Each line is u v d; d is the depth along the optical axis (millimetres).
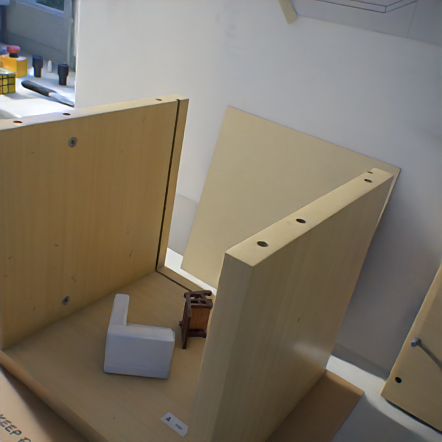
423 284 866
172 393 746
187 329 807
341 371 901
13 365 754
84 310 872
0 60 1593
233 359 495
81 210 777
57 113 697
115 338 725
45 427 696
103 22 1116
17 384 751
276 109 933
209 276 1057
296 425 772
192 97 1035
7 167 641
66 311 845
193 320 859
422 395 818
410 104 795
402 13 764
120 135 779
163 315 896
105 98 1179
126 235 891
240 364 517
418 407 823
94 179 773
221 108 1002
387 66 799
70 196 747
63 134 691
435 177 805
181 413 717
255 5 898
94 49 1155
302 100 898
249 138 970
